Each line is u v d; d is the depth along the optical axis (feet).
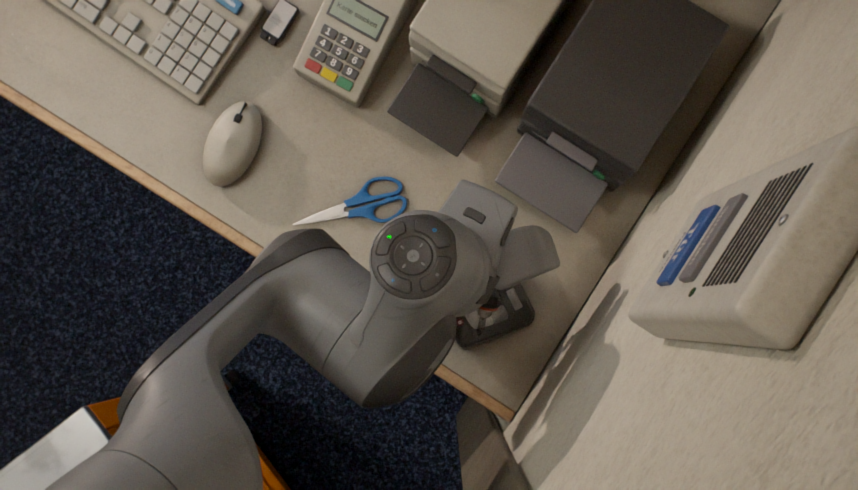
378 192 3.573
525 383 3.512
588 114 3.157
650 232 3.103
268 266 2.453
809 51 2.483
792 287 1.262
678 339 1.822
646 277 2.659
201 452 1.858
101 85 3.608
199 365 2.089
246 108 3.521
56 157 6.042
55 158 6.041
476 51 3.175
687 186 2.968
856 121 1.683
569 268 3.548
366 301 2.377
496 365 3.518
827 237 1.268
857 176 1.274
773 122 2.339
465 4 3.188
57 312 5.962
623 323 2.562
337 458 5.883
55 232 6.003
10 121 6.061
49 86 3.607
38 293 5.972
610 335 2.639
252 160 3.553
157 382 2.026
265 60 3.616
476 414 4.612
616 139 3.149
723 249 1.532
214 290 5.971
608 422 2.030
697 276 1.586
